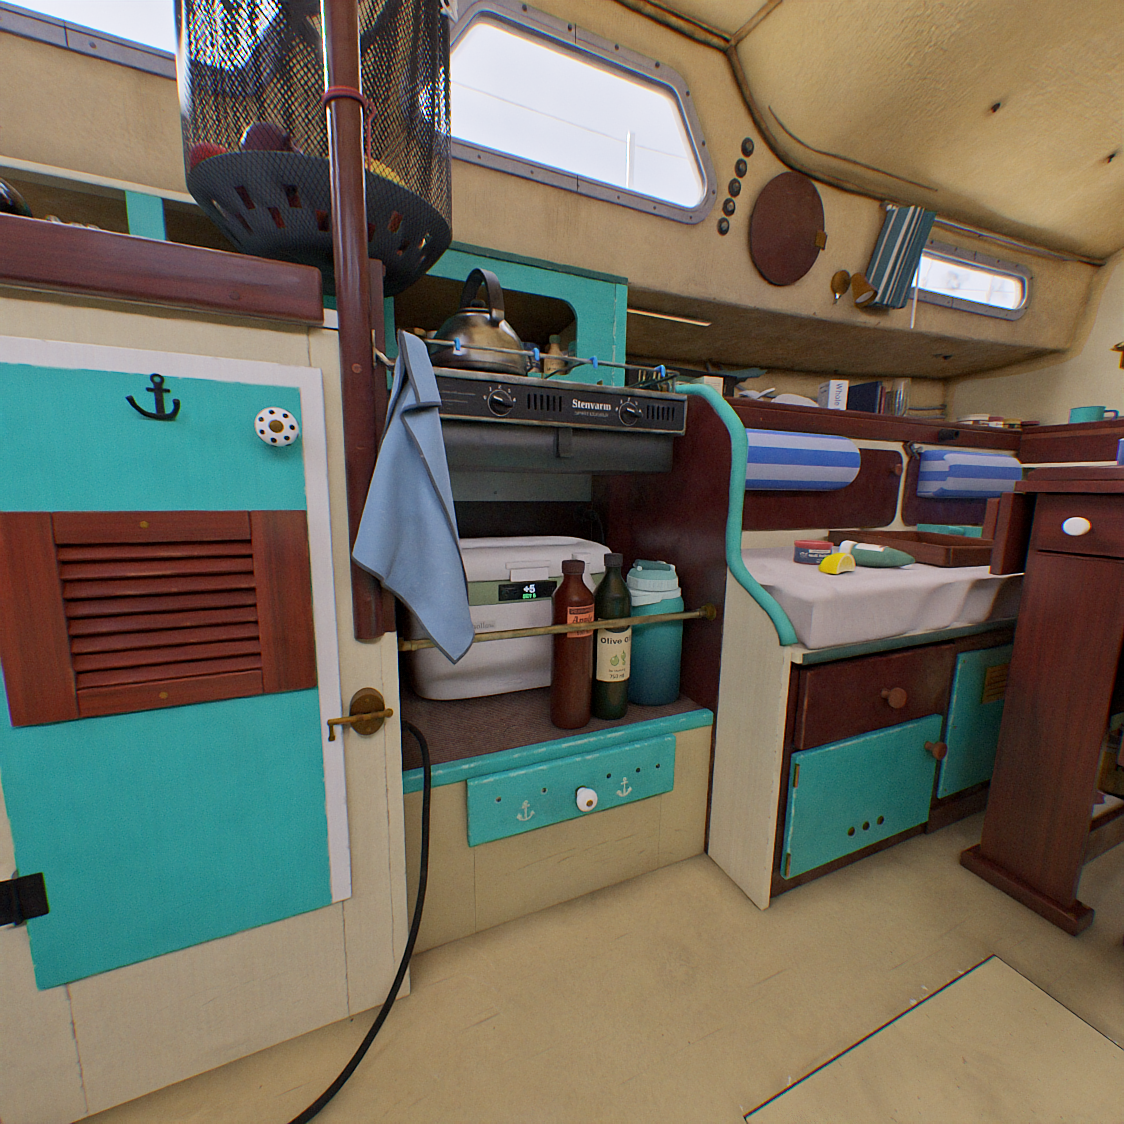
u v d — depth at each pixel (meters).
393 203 0.644
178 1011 0.552
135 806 0.491
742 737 0.828
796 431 1.282
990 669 0.988
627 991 0.673
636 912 0.798
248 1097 0.551
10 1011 0.490
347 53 0.471
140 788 0.490
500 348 0.724
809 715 0.771
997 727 1.037
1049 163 1.337
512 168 1.001
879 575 0.861
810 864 0.833
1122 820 0.821
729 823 0.867
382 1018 0.591
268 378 0.484
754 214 1.229
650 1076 0.577
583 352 1.114
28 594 0.428
